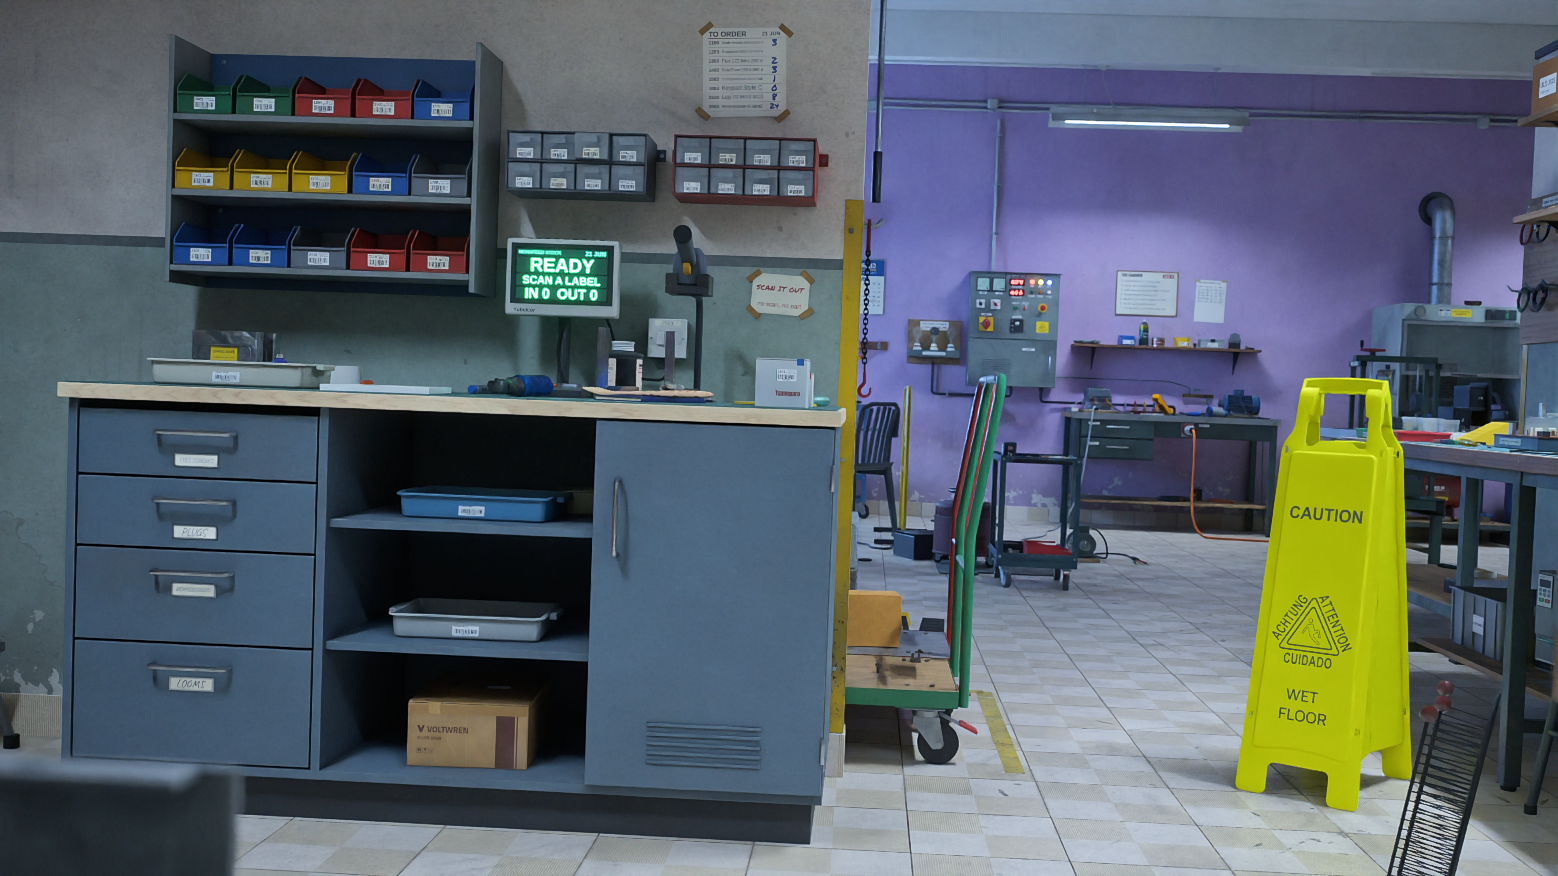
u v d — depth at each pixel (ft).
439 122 10.996
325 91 11.628
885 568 25.553
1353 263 35.963
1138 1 31.276
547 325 11.666
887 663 13.147
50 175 11.838
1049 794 11.373
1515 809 11.442
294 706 9.898
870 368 36.657
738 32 11.507
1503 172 35.710
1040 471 36.518
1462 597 15.273
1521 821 11.110
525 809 9.985
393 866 9.146
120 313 11.843
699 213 11.575
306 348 11.773
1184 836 10.403
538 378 10.346
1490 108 35.679
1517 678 11.938
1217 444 36.271
